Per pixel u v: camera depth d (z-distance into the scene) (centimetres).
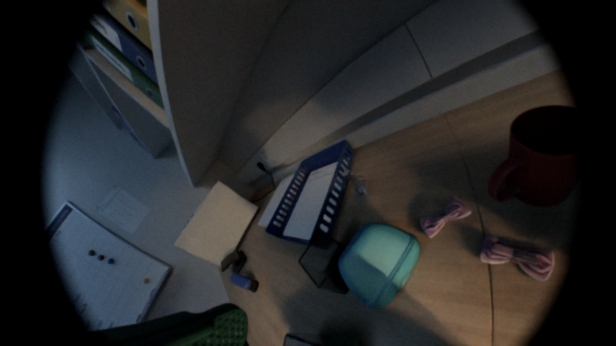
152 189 79.8
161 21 9.2
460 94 25.4
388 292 16.1
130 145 73.1
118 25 11.1
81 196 48.1
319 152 57.3
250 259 56.2
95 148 56.8
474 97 24.2
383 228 18.7
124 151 70.0
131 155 73.0
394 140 39.2
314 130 48.9
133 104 40.6
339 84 33.6
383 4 20.1
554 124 7.8
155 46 11.6
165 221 81.6
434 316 12.5
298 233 43.3
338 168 41.0
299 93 44.4
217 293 90.8
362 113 37.7
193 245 58.8
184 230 57.9
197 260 89.1
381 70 27.5
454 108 28.3
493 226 13.3
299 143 56.8
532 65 13.6
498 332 7.2
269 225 49.4
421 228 20.9
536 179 8.7
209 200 68.8
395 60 24.8
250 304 37.4
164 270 72.3
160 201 82.0
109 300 45.0
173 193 88.9
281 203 54.5
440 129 28.9
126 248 60.5
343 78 32.1
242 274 52.8
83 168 50.6
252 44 29.3
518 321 6.5
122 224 62.7
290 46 33.2
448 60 20.4
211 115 42.5
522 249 9.5
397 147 36.6
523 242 9.8
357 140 48.9
